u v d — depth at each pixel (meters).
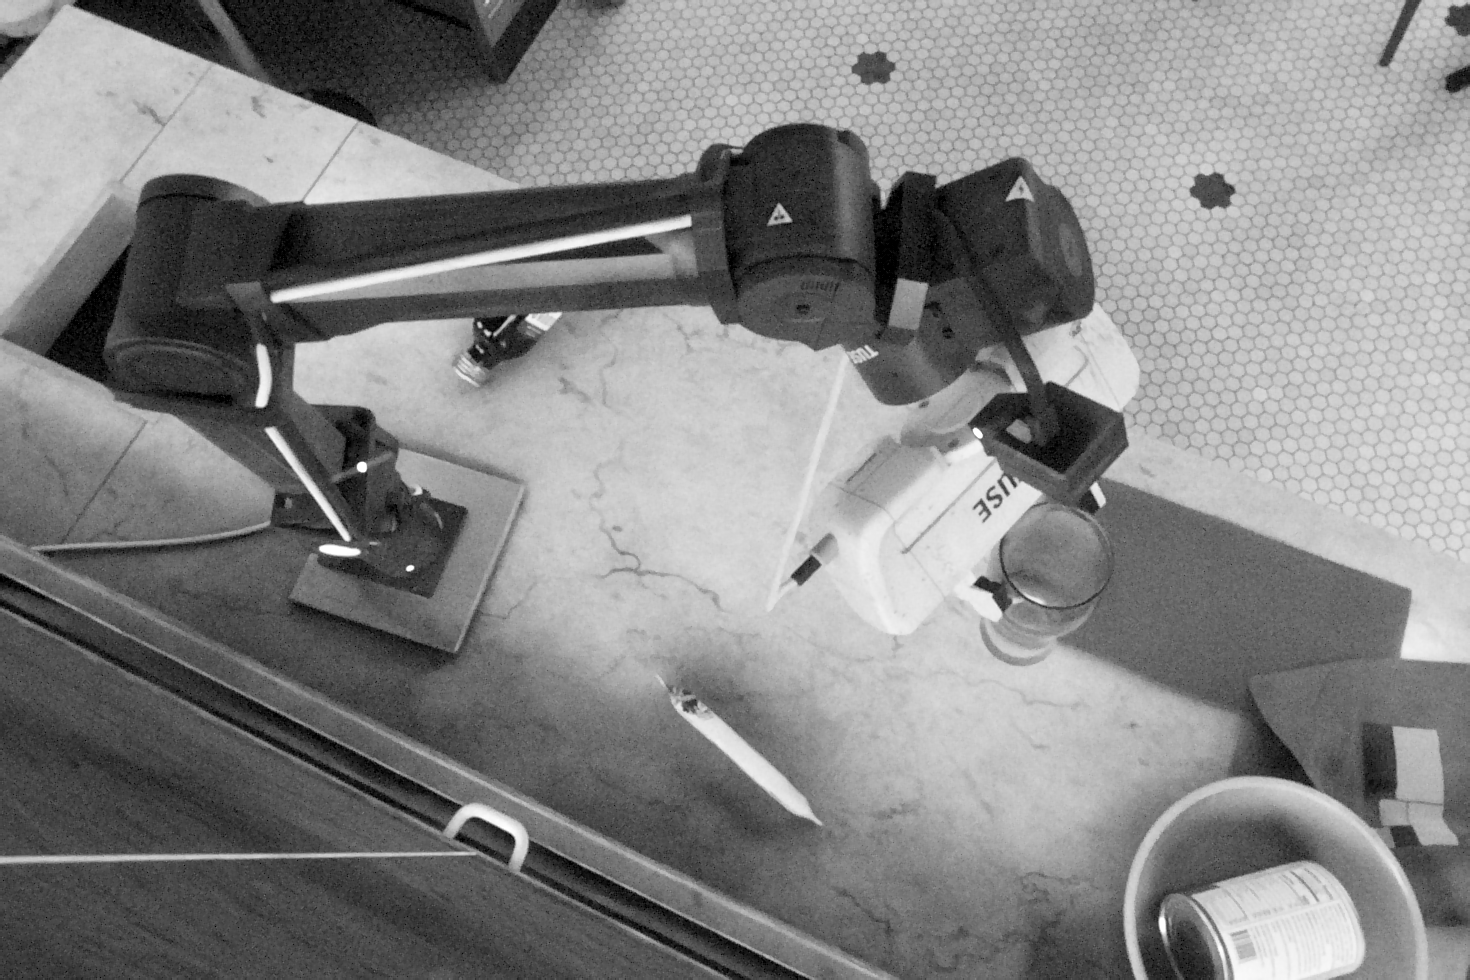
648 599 0.845
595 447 0.888
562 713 0.815
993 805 0.791
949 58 2.132
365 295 0.429
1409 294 1.947
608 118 2.088
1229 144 2.060
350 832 0.576
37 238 0.960
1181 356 1.908
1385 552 0.854
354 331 0.457
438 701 0.819
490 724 0.813
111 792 0.414
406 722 0.813
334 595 0.836
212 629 0.838
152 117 1.004
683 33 2.157
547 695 0.820
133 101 1.010
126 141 0.995
